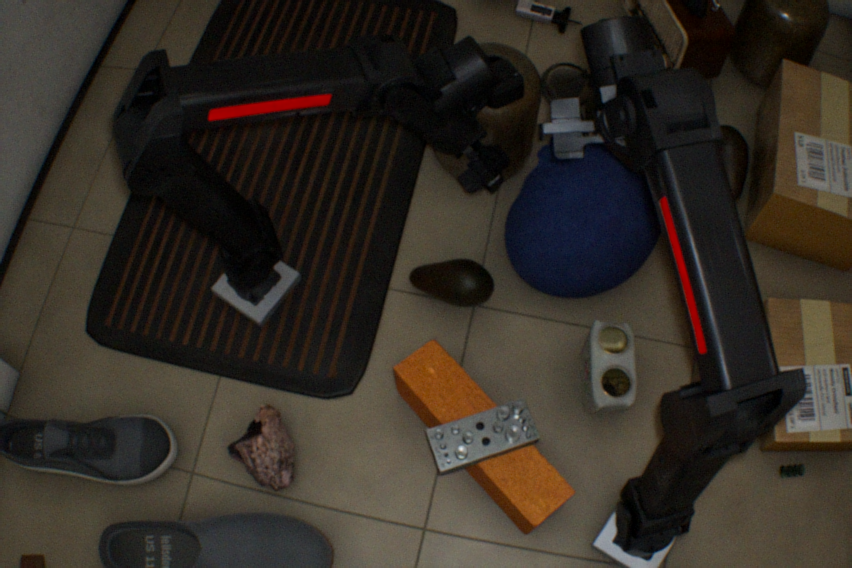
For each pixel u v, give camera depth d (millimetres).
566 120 804
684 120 601
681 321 1097
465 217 1162
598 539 964
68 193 1191
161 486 1016
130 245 1149
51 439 956
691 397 609
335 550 985
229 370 1075
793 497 996
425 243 1146
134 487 1014
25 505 1001
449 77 831
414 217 1163
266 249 983
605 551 958
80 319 1108
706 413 570
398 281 1125
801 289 1113
